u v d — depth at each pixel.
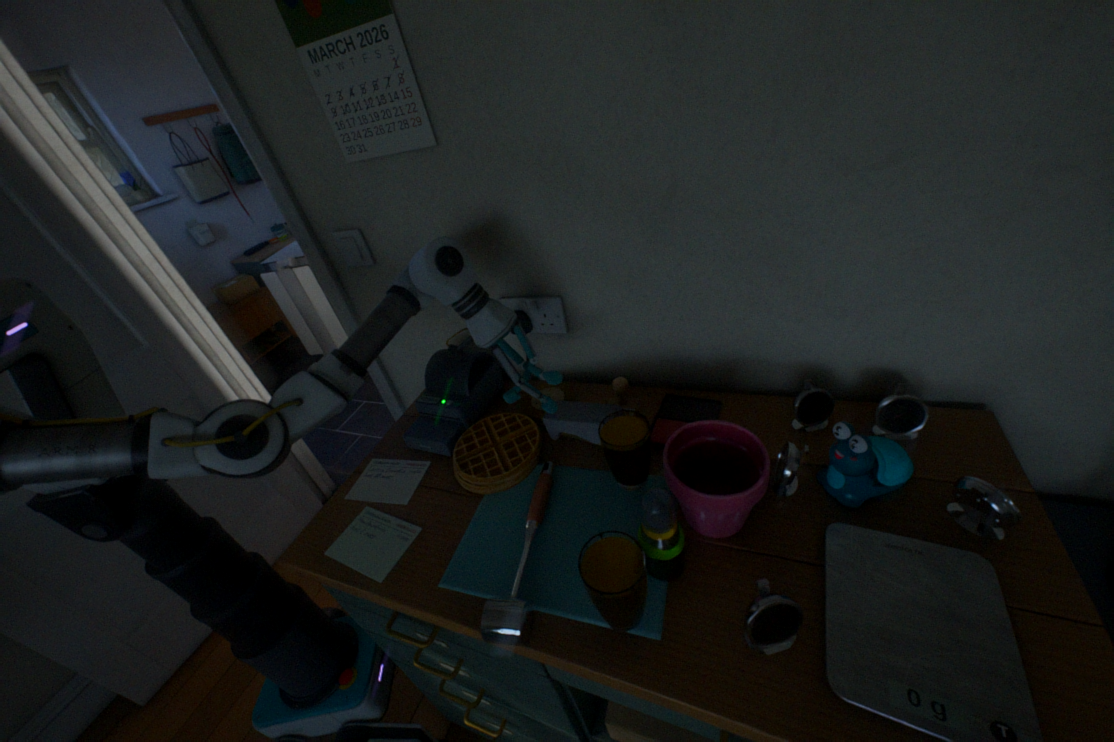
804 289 0.744
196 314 1.663
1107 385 0.671
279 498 1.965
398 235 0.995
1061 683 0.460
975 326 0.685
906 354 0.747
